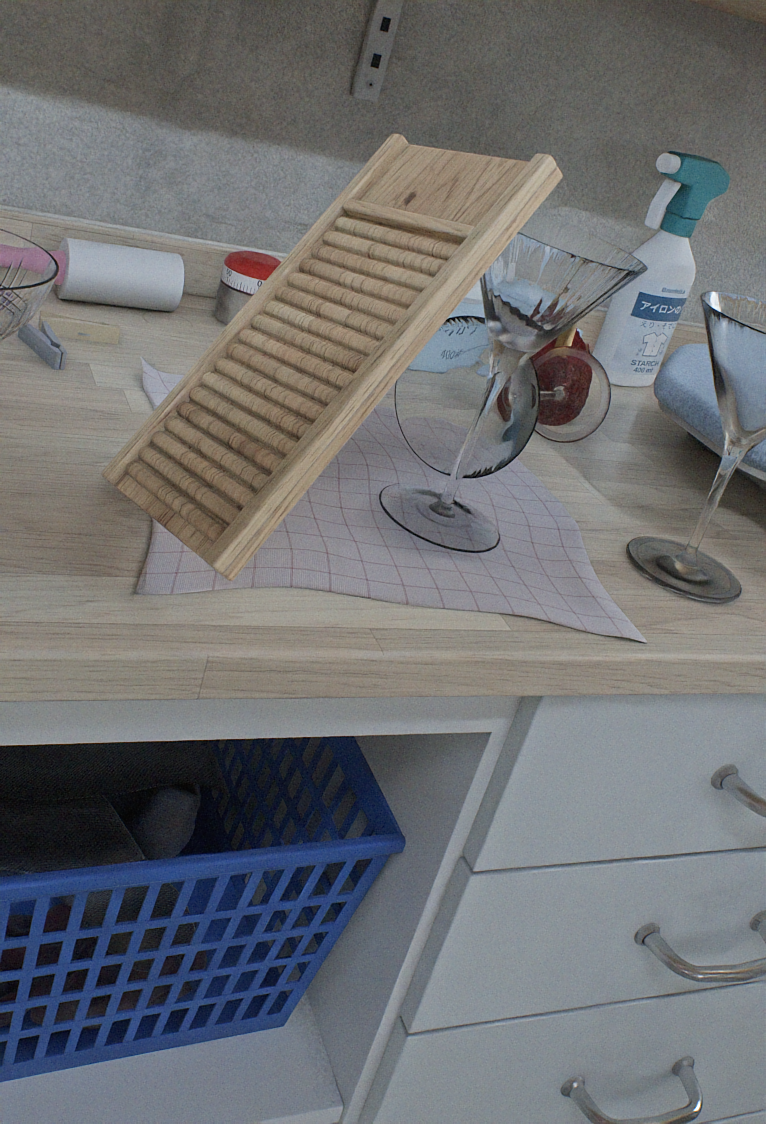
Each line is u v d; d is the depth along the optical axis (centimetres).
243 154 101.1
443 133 107.0
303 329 62.6
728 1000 88.3
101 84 94.1
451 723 65.3
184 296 103.2
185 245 101.5
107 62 93.5
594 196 116.1
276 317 64.8
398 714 63.4
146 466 63.4
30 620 51.4
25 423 70.1
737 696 70.6
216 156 100.4
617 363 113.2
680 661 65.2
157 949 73.4
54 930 82.7
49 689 50.6
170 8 93.3
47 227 96.5
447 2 101.2
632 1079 88.8
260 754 102.6
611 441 97.7
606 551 75.9
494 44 104.6
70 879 65.0
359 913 81.1
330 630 57.5
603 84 110.5
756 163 121.3
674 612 70.1
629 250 120.8
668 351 127.1
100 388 78.3
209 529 55.8
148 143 97.8
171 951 74.0
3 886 63.3
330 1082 82.0
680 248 110.2
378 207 64.4
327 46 99.3
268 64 98.2
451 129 107.1
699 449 102.3
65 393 75.9
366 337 58.8
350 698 61.5
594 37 107.8
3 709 53.8
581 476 87.8
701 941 82.8
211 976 77.5
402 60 102.2
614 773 69.9
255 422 59.2
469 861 70.0
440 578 65.7
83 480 65.2
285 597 59.3
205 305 102.4
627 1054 86.8
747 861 79.9
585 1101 84.4
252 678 54.4
